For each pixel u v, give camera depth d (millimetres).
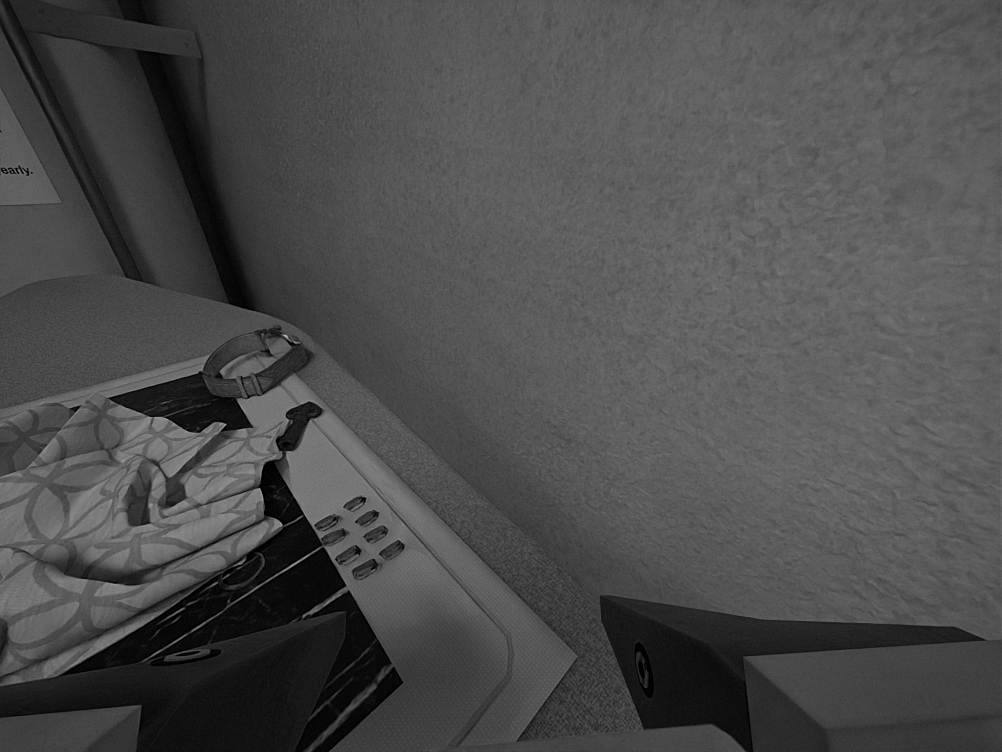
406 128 369
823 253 177
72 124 647
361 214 495
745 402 225
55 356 377
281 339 365
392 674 166
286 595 192
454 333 430
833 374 190
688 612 74
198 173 1160
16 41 556
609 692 166
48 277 682
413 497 247
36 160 626
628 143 224
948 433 168
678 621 67
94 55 661
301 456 274
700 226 211
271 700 63
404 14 320
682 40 189
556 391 340
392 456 280
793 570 239
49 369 357
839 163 164
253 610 185
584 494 360
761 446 227
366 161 442
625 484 317
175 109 1079
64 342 400
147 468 239
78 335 414
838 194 167
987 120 135
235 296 1346
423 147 360
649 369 264
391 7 328
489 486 492
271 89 567
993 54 130
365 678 164
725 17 175
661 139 211
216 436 283
